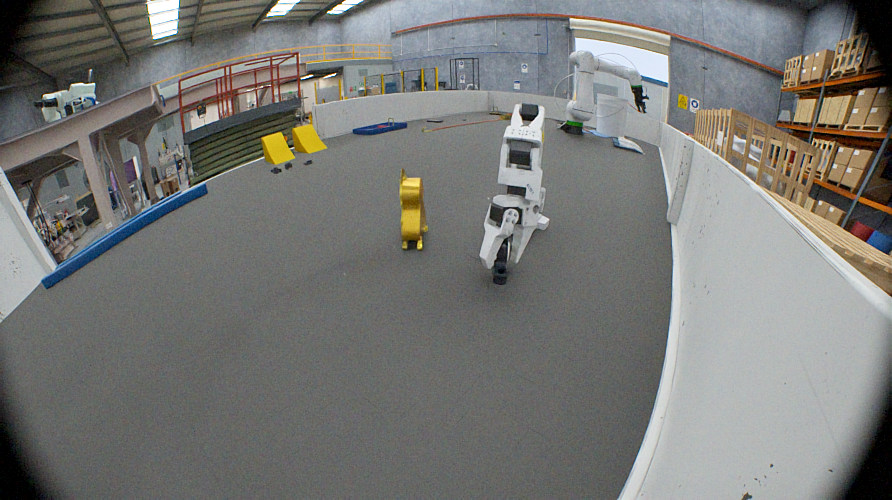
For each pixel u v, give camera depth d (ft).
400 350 1.083
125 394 0.547
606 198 2.438
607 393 0.822
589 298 1.289
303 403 0.834
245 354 0.989
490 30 36.526
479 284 1.431
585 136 5.859
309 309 1.273
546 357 1.017
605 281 1.392
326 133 5.769
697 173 1.370
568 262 1.564
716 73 17.561
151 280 1.370
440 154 3.749
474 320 1.219
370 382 0.946
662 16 18.757
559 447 0.679
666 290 1.266
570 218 2.055
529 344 1.083
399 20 44.833
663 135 5.392
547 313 1.228
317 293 1.377
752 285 0.394
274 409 0.787
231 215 2.342
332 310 1.274
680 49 19.802
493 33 36.552
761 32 9.260
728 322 0.484
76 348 0.575
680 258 1.464
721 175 0.825
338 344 1.098
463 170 3.085
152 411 0.559
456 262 1.600
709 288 0.753
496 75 40.332
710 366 0.492
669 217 1.987
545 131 5.938
